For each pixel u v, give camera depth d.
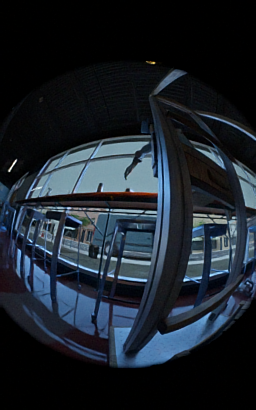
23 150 2.359
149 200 0.838
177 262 0.115
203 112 0.223
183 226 0.122
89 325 0.249
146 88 0.819
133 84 0.635
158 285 0.102
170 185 0.129
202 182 0.219
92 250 3.063
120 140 2.283
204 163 0.236
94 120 2.038
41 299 0.288
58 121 1.729
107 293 0.776
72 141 2.813
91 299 0.585
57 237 0.584
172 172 0.134
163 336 0.110
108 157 1.749
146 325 0.083
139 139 2.180
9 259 0.427
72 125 2.109
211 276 0.661
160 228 0.145
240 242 0.163
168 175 0.135
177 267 0.111
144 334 0.075
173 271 0.107
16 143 1.598
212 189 0.221
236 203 0.207
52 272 0.462
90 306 0.472
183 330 0.108
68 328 0.157
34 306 0.173
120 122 2.176
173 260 0.110
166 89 0.680
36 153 2.929
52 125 1.800
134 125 2.248
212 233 0.665
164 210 0.139
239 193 0.186
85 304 0.480
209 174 0.219
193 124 0.160
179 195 0.128
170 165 0.137
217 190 0.225
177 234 0.117
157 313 0.090
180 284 0.103
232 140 1.058
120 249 0.829
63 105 1.141
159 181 0.174
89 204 1.161
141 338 0.070
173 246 0.113
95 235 5.125
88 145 2.462
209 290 0.562
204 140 1.720
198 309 0.076
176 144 0.153
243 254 0.129
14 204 2.265
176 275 0.106
